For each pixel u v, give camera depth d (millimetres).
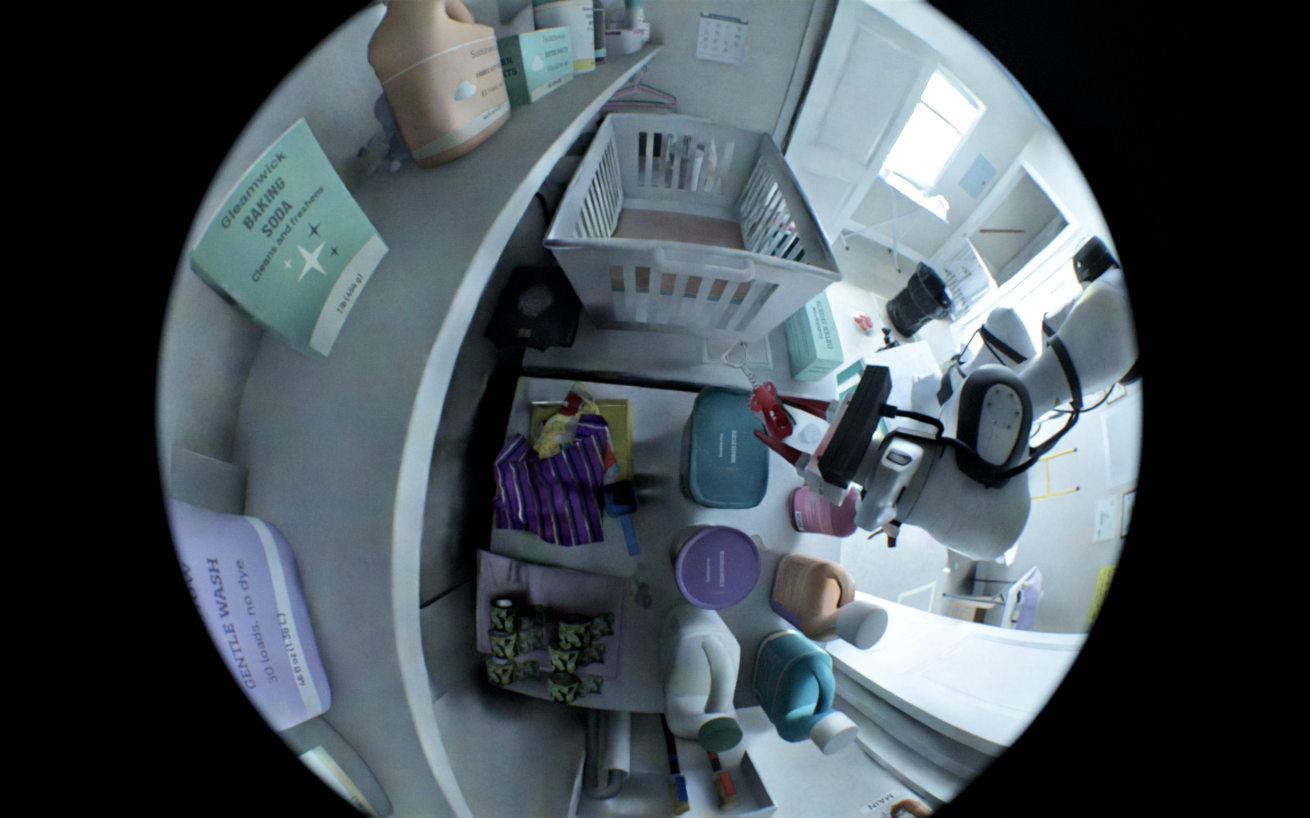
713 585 354
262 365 98
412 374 101
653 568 475
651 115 501
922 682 260
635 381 607
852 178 1053
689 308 629
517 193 140
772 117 928
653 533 494
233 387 74
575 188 389
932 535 172
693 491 373
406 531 89
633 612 448
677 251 339
